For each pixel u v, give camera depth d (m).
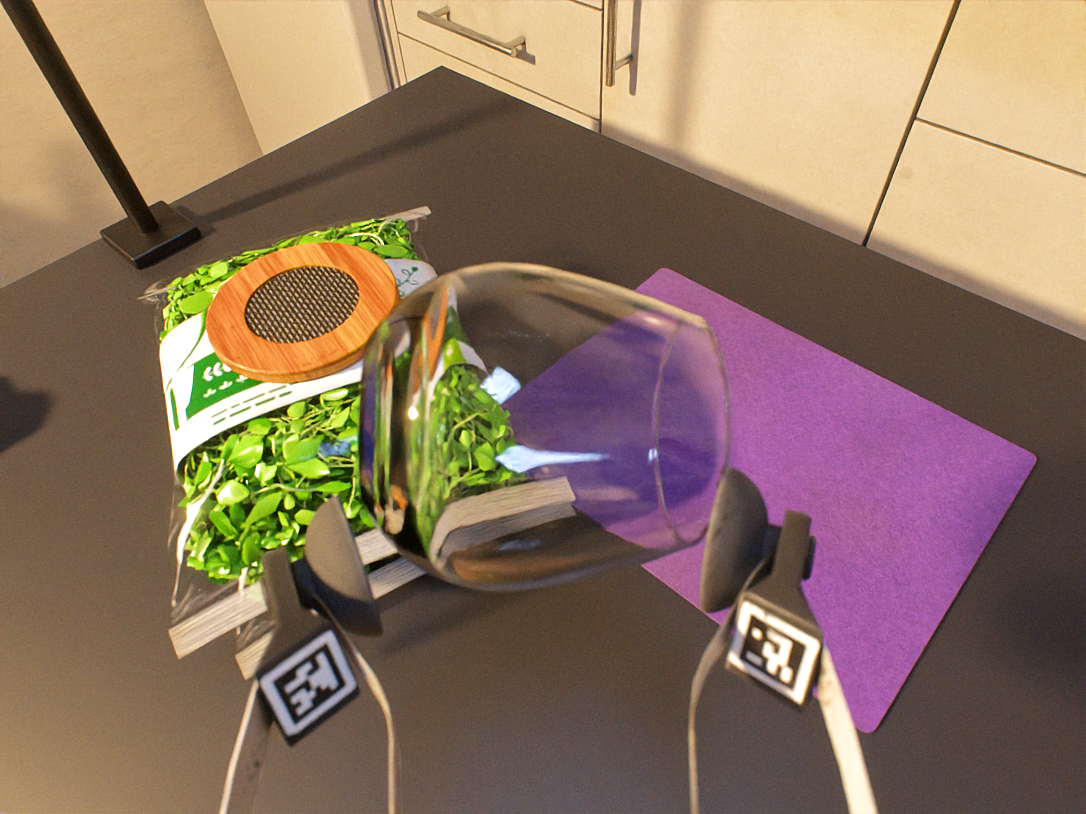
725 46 0.796
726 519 0.178
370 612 0.180
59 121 1.475
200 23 1.571
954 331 0.513
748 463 0.446
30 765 0.354
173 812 0.338
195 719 0.365
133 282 0.584
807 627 0.154
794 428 0.462
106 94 1.511
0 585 0.417
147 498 0.451
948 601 0.385
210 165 1.752
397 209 0.633
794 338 0.512
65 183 1.543
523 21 0.985
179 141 1.669
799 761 0.341
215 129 1.715
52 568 0.422
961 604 0.386
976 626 0.379
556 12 0.935
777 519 0.421
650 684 0.366
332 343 0.355
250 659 0.383
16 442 0.484
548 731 0.354
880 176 0.760
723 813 0.329
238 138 1.768
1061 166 0.644
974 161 0.686
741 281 0.556
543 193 0.640
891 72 0.691
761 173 0.861
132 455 0.473
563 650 0.379
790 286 0.550
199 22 1.569
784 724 0.352
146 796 0.343
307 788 0.342
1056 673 0.362
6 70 1.370
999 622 0.380
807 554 0.181
